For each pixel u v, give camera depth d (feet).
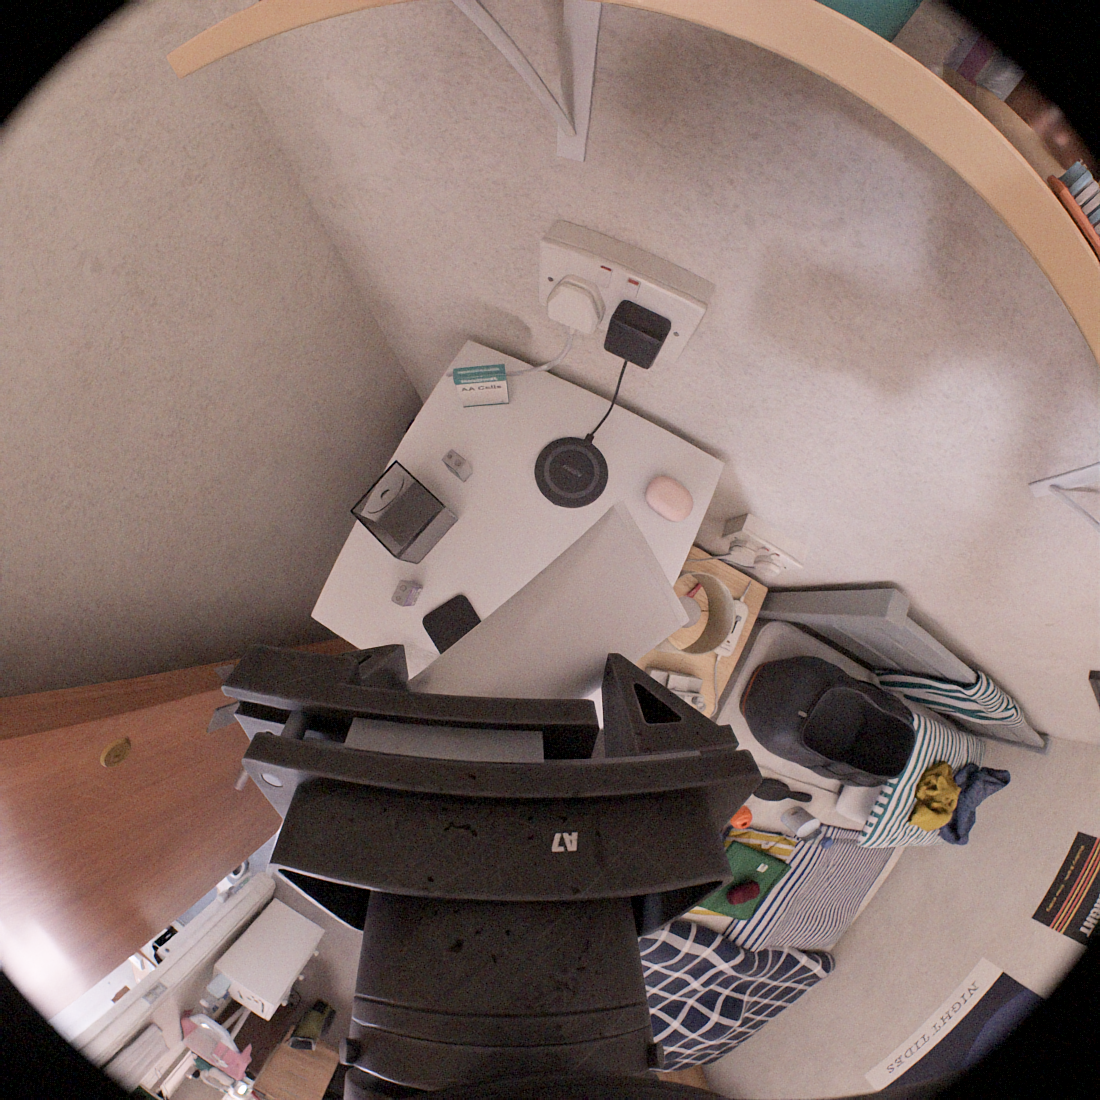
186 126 0.409
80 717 0.561
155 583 1.281
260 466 1.716
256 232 0.960
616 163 0.640
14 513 0.510
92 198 0.317
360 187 0.958
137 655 1.250
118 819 0.728
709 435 1.595
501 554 1.575
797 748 2.211
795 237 0.596
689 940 2.390
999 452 0.624
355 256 1.407
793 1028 1.864
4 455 0.423
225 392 1.282
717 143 0.481
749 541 2.120
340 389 2.037
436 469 1.613
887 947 1.873
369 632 1.536
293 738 0.228
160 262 0.685
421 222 1.082
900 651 2.048
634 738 0.334
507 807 0.204
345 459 2.458
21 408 0.438
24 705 0.392
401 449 1.623
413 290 1.545
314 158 0.828
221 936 2.546
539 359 1.704
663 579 0.547
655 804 0.208
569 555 0.486
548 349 1.592
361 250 1.349
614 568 0.503
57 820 0.416
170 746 1.000
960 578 1.219
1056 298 0.203
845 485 1.312
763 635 3.011
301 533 2.349
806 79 0.246
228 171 0.672
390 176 0.884
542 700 0.270
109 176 0.317
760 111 0.363
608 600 0.487
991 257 0.284
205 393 1.182
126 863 0.770
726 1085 1.567
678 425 1.658
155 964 1.457
